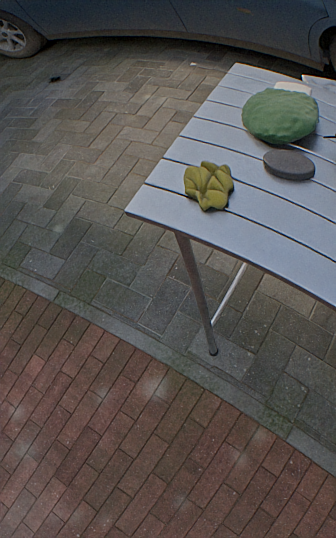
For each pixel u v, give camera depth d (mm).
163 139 1424
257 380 1103
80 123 1680
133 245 1396
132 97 1565
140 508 1207
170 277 1305
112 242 1443
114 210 1468
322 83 497
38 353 1499
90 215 1519
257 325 1129
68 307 1477
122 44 1718
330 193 430
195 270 728
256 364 1112
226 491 1090
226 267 1209
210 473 1124
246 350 1136
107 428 1317
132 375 1307
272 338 1098
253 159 504
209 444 1143
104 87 1673
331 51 668
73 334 1444
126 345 1336
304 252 448
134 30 1402
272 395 1073
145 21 1262
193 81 1405
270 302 1116
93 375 1374
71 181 1610
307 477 975
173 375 1239
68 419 1390
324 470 954
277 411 1058
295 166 447
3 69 2248
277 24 735
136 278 1365
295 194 462
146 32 1380
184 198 555
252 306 1145
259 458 1060
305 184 454
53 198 1636
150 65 1562
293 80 467
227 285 1198
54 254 1562
